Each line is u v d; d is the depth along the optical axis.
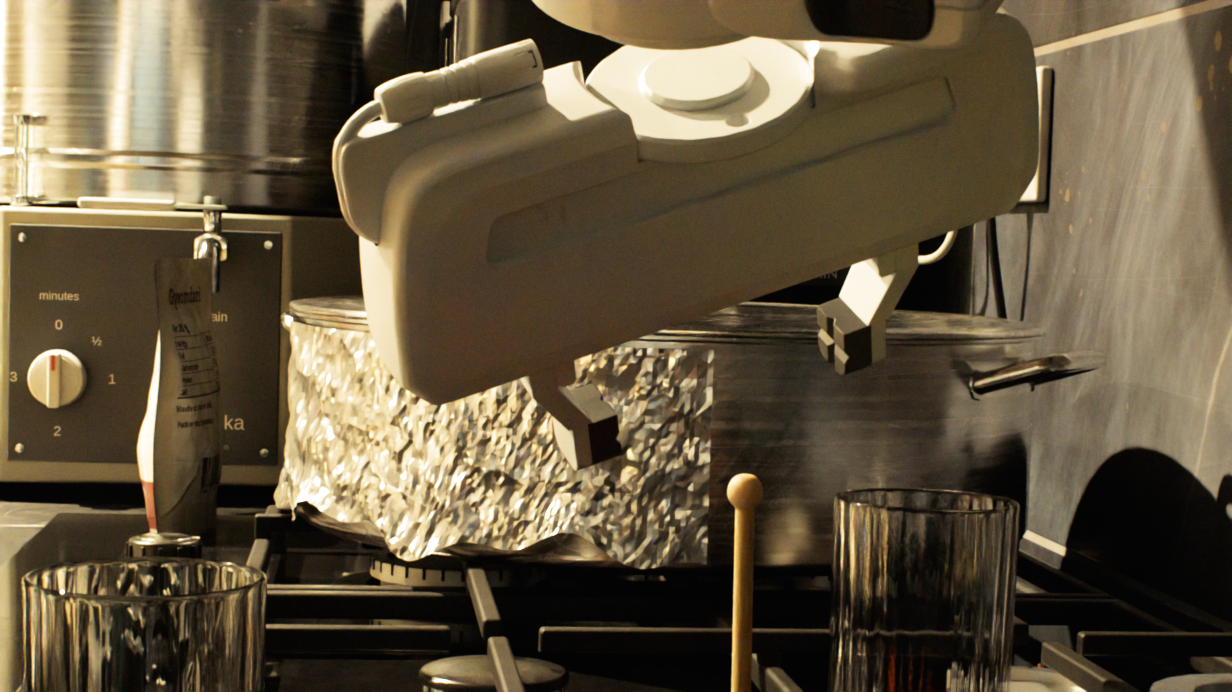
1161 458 1.101
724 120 0.548
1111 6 1.191
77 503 1.532
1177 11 1.095
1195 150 1.065
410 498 0.952
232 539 1.313
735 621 0.706
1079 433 1.228
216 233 1.491
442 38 1.900
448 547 0.948
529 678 0.778
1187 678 0.652
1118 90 1.177
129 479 1.538
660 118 0.552
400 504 0.957
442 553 0.951
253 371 1.542
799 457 0.926
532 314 0.562
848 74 0.553
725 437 0.918
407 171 0.533
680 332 0.908
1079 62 1.243
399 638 0.786
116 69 1.527
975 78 0.580
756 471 0.921
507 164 0.534
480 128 0.540
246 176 1.556
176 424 1.299
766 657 0.804
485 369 0.565
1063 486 1.254
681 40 0.510
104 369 1.528
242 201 1.556
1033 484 1.310
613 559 0.922
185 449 1.308
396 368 0.561
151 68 1.529
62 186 1.538
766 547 0.924
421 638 0.787
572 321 0.569
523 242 0.552
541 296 0.560
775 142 0.549
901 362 0.945
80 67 1.530
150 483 1.297
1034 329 1.030
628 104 0.559
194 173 1.541
